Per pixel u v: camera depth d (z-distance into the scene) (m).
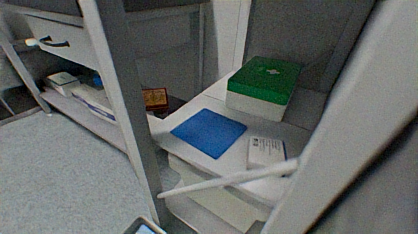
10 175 0.973
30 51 1.262
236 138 0.489
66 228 0.771
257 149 0.417
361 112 0.149
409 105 0.130
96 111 1.061
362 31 0.565
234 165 0.422
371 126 0.150
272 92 0.510
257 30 0.788
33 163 1.039
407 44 0.116
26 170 1.001
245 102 0.572
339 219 0.189
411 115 0.143
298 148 0.470
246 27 0.751
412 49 0.116
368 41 0.141
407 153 0.129
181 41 0.852
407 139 0.136
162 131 0.514
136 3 0.536
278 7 0.704
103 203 0.860
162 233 0.685
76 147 1.144
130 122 0.400
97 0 0.263
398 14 0.112
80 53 0.591
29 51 1.258
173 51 1.110
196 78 1.047
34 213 0.818
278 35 0.753
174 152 0.462
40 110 1.458
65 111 1.127
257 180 0.391
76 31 0.536
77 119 1.065
